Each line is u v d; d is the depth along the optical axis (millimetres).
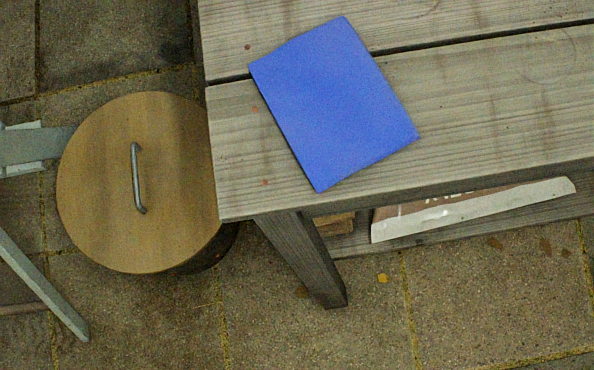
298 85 901
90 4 1897
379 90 884
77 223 1454
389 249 1403
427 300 1630
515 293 1612
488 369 1579
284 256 1114
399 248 1405
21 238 1762
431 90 896
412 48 922
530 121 874
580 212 1379
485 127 878
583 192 1387
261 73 911
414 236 1402
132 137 1484
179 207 1439
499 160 867
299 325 1646
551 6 907
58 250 1745
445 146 878
